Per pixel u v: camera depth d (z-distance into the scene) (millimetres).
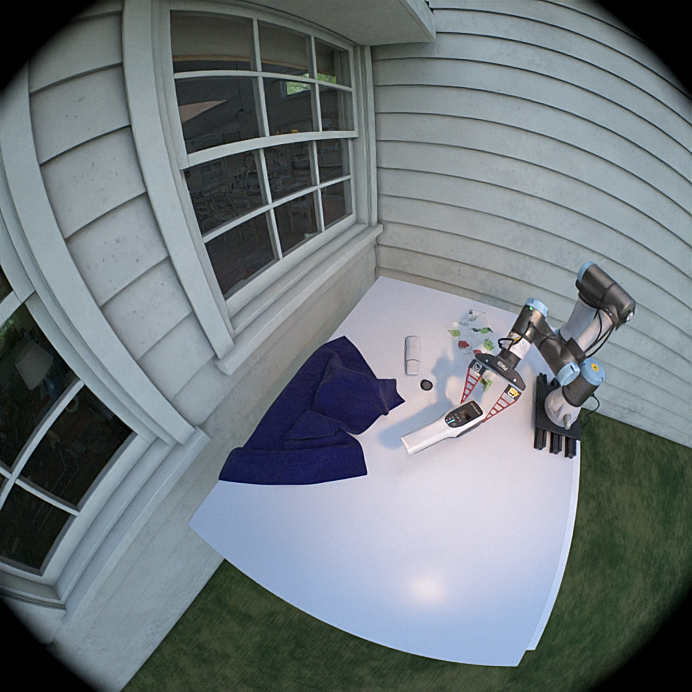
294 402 767
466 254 1368
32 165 121
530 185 908
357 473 603
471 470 576
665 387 881
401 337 941
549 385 686
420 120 962
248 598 864
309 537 492
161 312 540
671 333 725
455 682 392
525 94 589
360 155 1138
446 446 636
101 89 157
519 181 928
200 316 636
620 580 451
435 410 719
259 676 480
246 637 675
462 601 337
